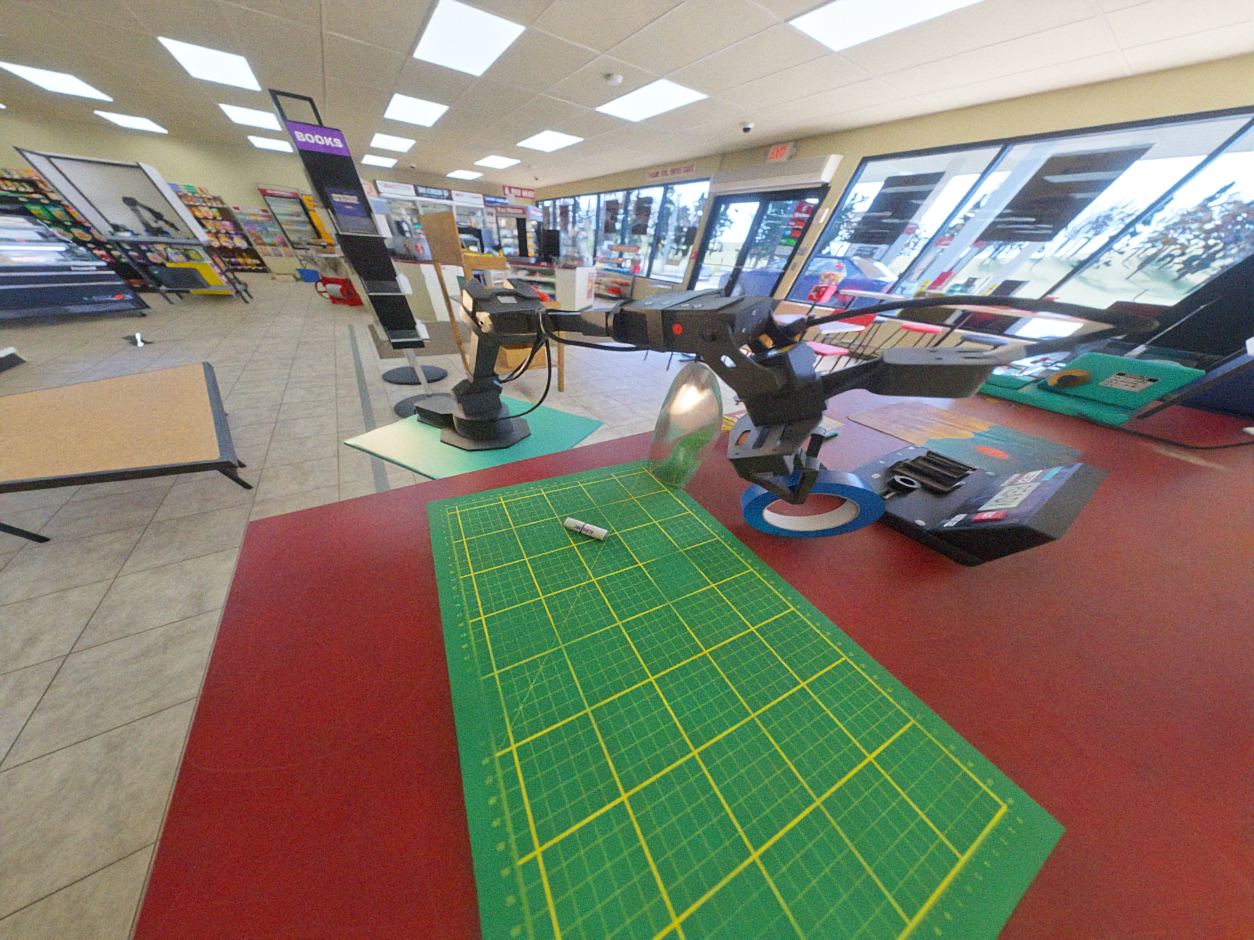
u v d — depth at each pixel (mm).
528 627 244
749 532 348
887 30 1957
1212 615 296
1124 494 461
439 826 161
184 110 4445
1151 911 153
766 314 212
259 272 7461
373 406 2166
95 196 3697
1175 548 371
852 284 6389
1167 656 260
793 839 163
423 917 139
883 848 163
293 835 155
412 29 2302
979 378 161
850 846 162
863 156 3408
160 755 703
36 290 3016
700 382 312
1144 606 300
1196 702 232
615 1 1897
